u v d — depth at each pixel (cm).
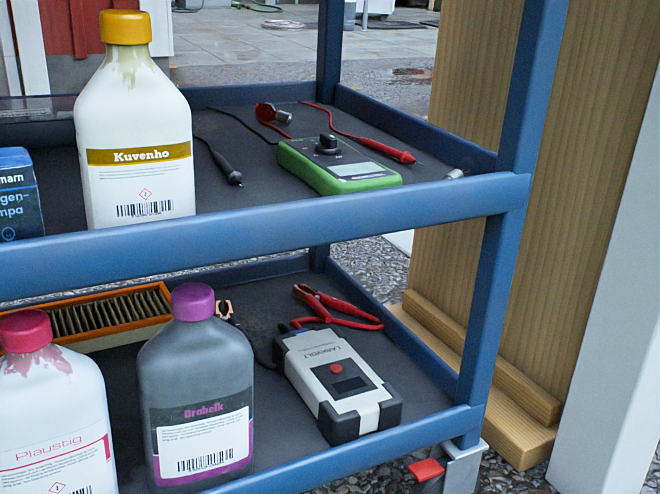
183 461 62.7
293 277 109.4
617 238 75.0
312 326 96.1
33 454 54.8
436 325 116.2
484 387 76.3
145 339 90.4
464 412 76.4
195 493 63.1
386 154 76.9
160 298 97.8
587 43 81.0
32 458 55.0
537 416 97.5
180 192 50.6
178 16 542.2
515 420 97.6
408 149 79.2
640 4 74.0
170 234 48.9
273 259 108.2
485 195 62.8
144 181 48.8
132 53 45.5
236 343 60.6
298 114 91.5
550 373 96.8
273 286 106.2
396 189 57.7
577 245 88.1
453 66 103.5
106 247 47.0
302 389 79.5
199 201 60.7
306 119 89.3
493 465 95.1
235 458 65.4
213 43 425.9
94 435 57.6
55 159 69.1
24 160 45.1
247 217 51.4
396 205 58.1
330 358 82.3
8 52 249.5
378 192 56.9
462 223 108.5
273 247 53.8
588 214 85.6
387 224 58.5
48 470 56.3
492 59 95.7
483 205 63.3
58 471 56.8
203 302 57.2
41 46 252.3
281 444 73.7
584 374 82.9
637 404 77.7
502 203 64.4
